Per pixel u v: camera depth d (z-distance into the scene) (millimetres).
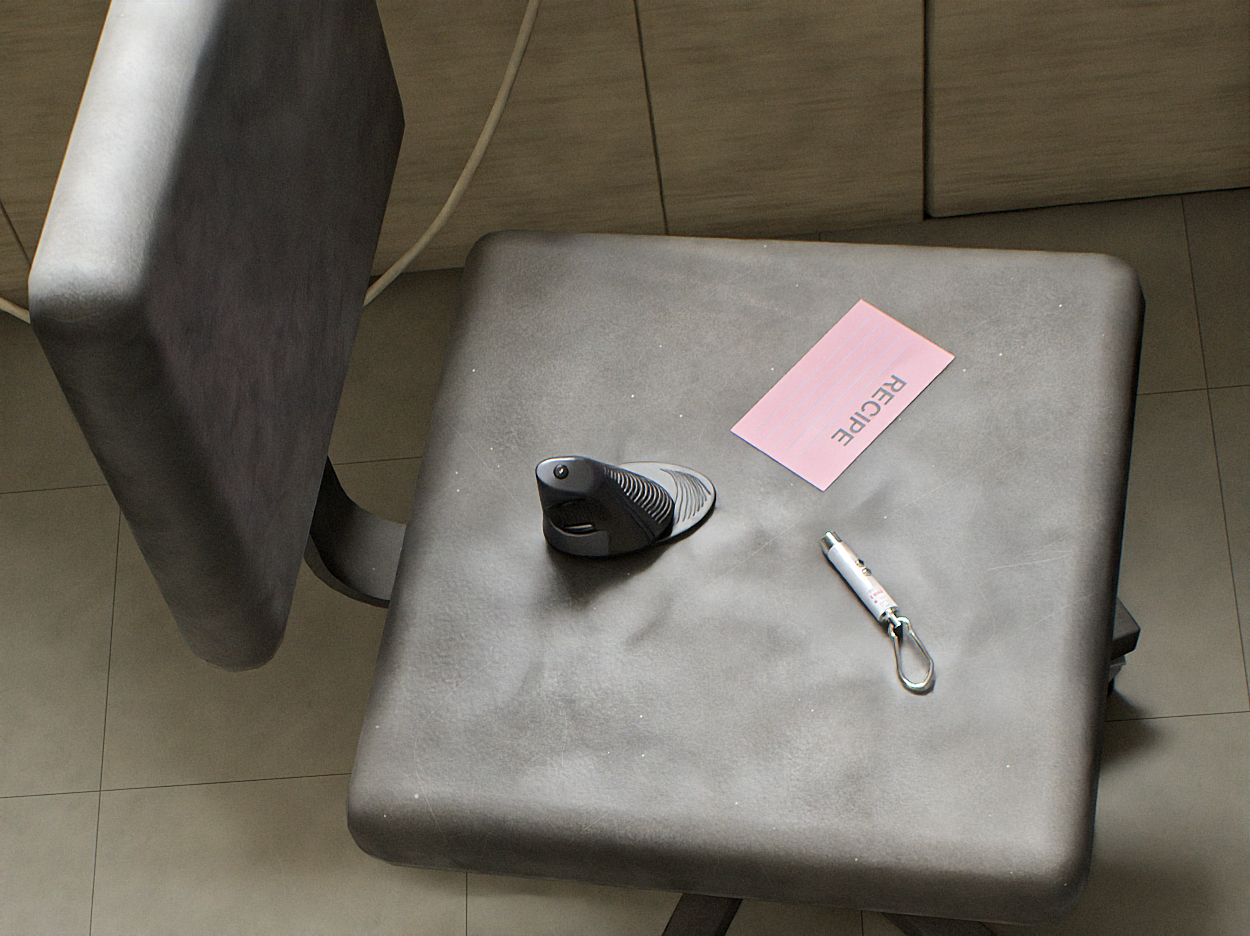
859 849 1562
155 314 1262
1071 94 2165
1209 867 2017
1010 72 2143
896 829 1560
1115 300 1692
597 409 1718
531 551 1681
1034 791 1555
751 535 1659
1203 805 2039
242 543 1430
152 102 1273
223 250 1347
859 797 1572
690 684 1622
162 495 1358
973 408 1672
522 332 1753
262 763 2190
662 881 1611
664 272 1755
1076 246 2273
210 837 2168
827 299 1725
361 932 2110
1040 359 1679
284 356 1464
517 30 2106
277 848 2154
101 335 1242
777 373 1707
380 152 1609
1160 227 2268
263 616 1486
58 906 2164
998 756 1569
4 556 2319
